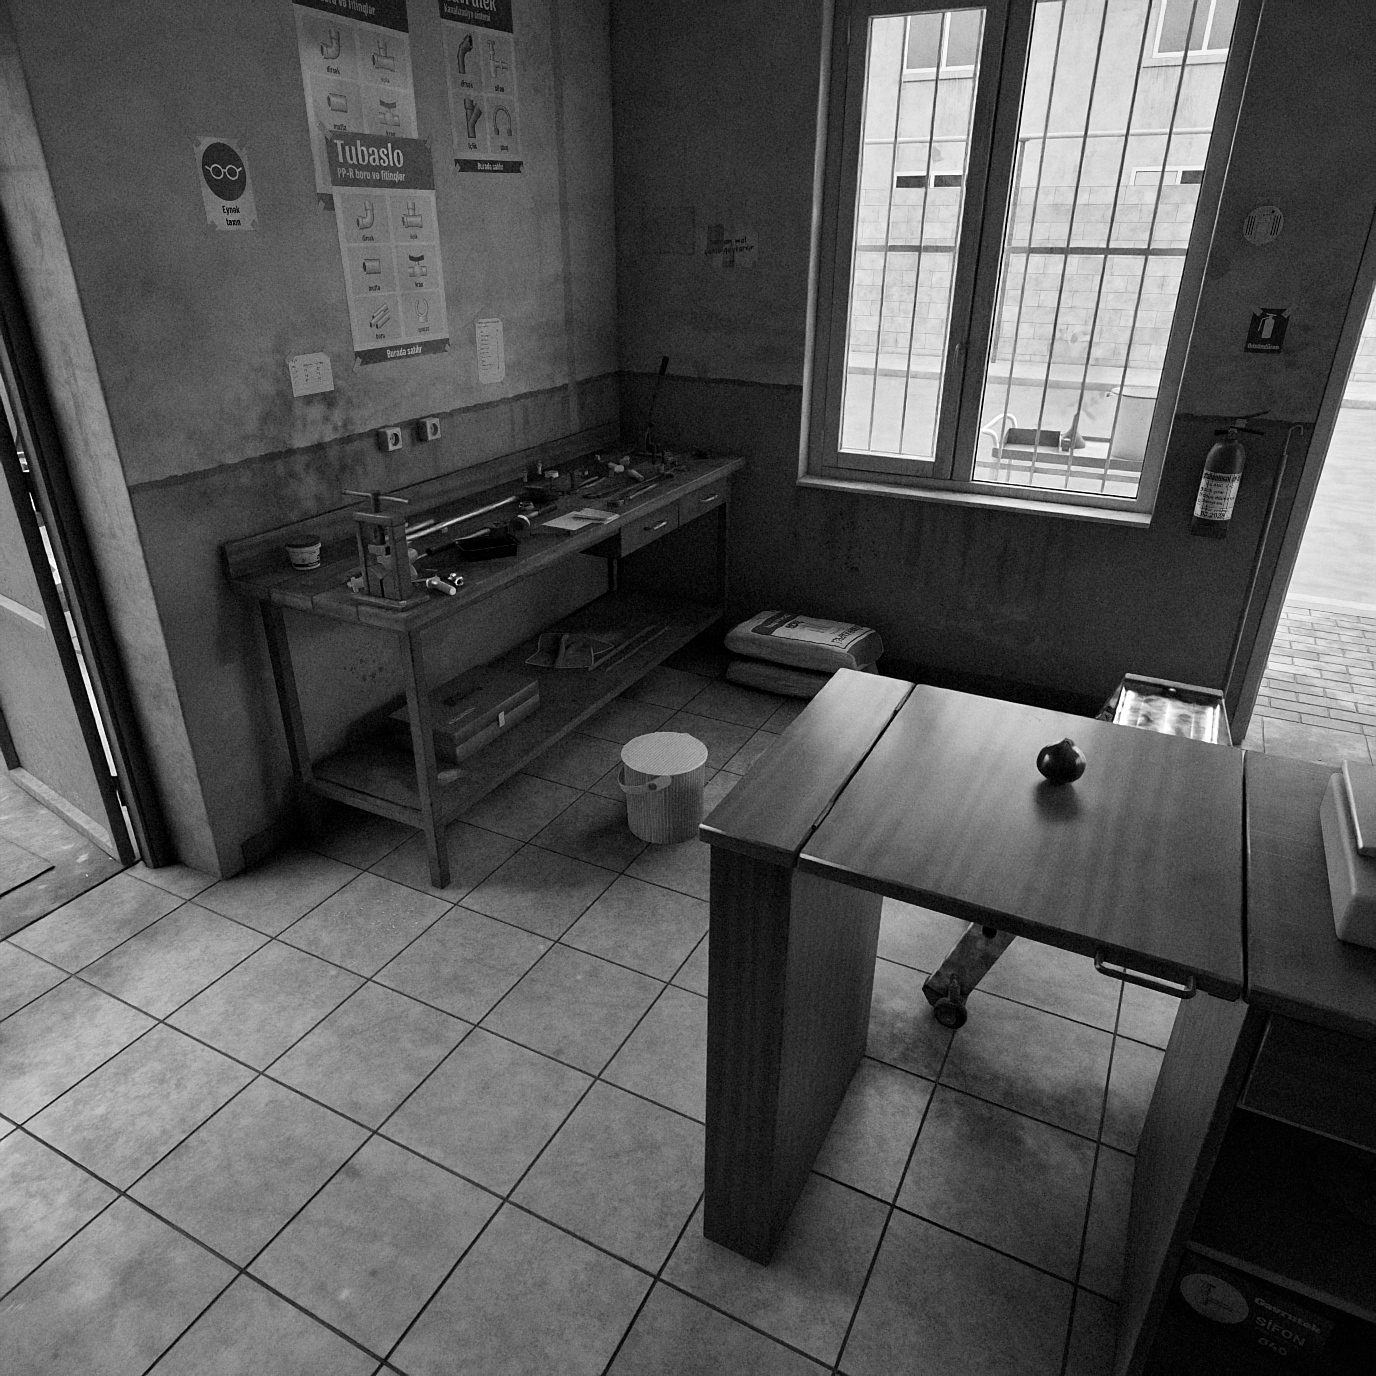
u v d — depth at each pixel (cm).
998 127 320.6
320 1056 219.0
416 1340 163.4
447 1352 161.7
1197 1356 150.9
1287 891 125.5
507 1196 187.9
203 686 257.9
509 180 324.6
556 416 375.6
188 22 219.0
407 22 273.6
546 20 324.9
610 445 409.5
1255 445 312.9
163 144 219.5
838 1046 192.0
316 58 250.0
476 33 297.8
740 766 336.1
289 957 248.5
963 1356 161.3
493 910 265.6
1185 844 135.0
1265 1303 147.2
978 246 337.0
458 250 309.9
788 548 403.7
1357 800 126.7
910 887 126.5
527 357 352.2
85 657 257.1
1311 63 271.7
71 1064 216.8
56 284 212.1
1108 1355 161.5
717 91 347.5
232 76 230.8
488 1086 211.5
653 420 409.9
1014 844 134.9
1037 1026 227.6
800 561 403.4
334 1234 180.5
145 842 278.0
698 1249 178.0
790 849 133.8
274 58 239.6
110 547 240.4
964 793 147.0
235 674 266.3
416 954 249.5
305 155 252.9
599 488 343.3
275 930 257.9
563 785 325.0
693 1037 224.3
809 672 378.4
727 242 366.5
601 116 362.6
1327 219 283.0
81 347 216.3
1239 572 329.2
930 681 396.3
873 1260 176.4
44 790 312.0
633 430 416.2
